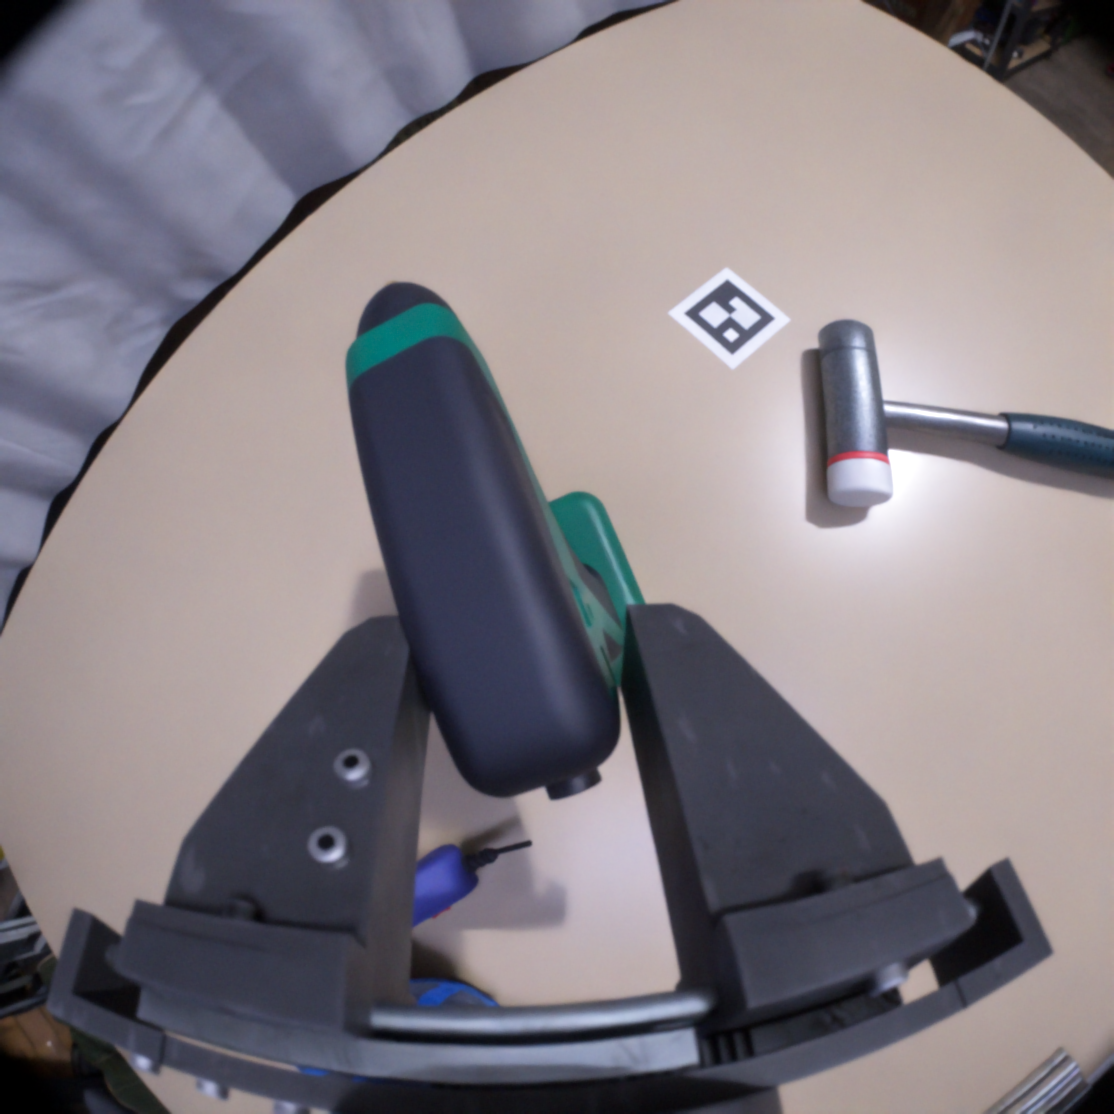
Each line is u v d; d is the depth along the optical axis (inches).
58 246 9.81
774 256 12.26
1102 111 41.88
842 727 10.51
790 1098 8.87
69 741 14.25
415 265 14.00
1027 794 9.28
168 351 17.90
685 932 2.84
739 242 12.47
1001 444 9.92
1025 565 10.12
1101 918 7.83
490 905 11.17
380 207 14.70
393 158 15.07
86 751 14.01
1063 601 9.77
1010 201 11.24
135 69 7.17
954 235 11.47
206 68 8.98
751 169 12.77
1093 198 10.58
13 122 5.37
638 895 10.68
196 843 2.62
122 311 13.55
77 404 13.77
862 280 11.78
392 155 15.11
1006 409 10.67
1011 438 9.59
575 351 12.73
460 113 14.97
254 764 3.19
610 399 12.40
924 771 9.98
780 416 11.68
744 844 2.79
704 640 4.30
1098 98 42.20
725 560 11.46
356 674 3.97
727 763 3.29
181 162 10.75
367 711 3.66
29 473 13.90
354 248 14.57
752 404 11.83
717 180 12.87
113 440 15.56
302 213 17.64
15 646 15.64
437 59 13.28
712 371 12.10
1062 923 8.22
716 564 11.48
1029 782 9.32
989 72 44.92
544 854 11.17
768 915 2.18
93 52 5.67
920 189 11.83
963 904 1.99
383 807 3.03
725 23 14.07
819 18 13.54
